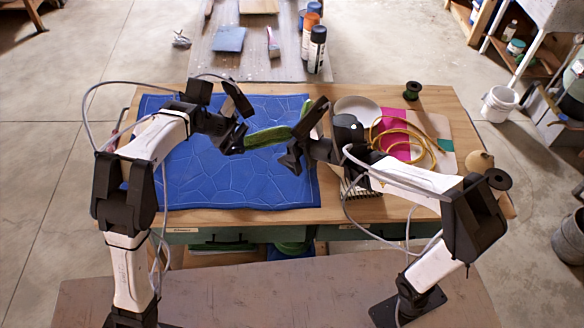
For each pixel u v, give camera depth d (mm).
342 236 1168
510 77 3005
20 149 2283
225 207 1081
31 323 1657
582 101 2321
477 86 2906
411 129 1318
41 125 2418
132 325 768
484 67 3072
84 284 937
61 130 2399
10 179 2140
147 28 3180
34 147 2299
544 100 2554
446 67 3041
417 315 913
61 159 2251
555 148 2523
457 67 3050
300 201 1106
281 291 954
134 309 747
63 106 2538
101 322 882
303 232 1136
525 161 2433
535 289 1880
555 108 2386
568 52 2944
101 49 2964
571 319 1789
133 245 670
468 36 3241
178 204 1077
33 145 2309
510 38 2974
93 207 640
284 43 1793
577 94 2313
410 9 3612
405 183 594
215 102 1359
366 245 1697
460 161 1240
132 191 627
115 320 771
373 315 917
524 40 3039
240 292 947
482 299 965
